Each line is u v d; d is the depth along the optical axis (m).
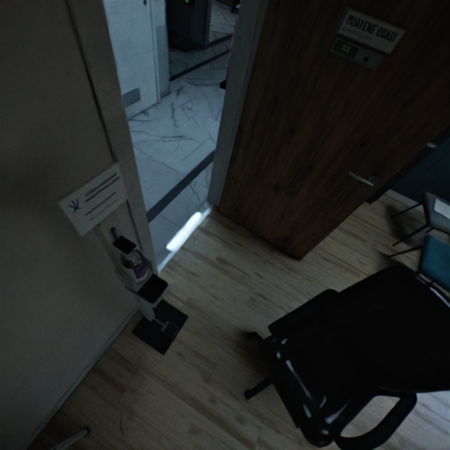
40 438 1.201
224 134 1.648
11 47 0.355
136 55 2.454
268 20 1.035
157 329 1.581
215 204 2.277
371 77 0.981
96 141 0.584
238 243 2.106
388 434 0.920
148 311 1.388
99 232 0.598
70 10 0.391
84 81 0.480
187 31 4.308
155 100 3.066
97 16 0.426
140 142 2.627
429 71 0.880
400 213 2.593
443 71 0.861
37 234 0.571
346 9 0.881
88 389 1.345
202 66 4.032
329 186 1.439
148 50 2.557
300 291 1.951
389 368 1.036
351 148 1.218
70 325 0.935
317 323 1.274
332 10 0.906
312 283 2.016
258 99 1.302
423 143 1.041
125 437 1.261
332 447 1.404
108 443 1.236
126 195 0.575
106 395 1.345
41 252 0.611
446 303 0.838
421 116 0.982
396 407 0.980
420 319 0.890
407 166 2.258
